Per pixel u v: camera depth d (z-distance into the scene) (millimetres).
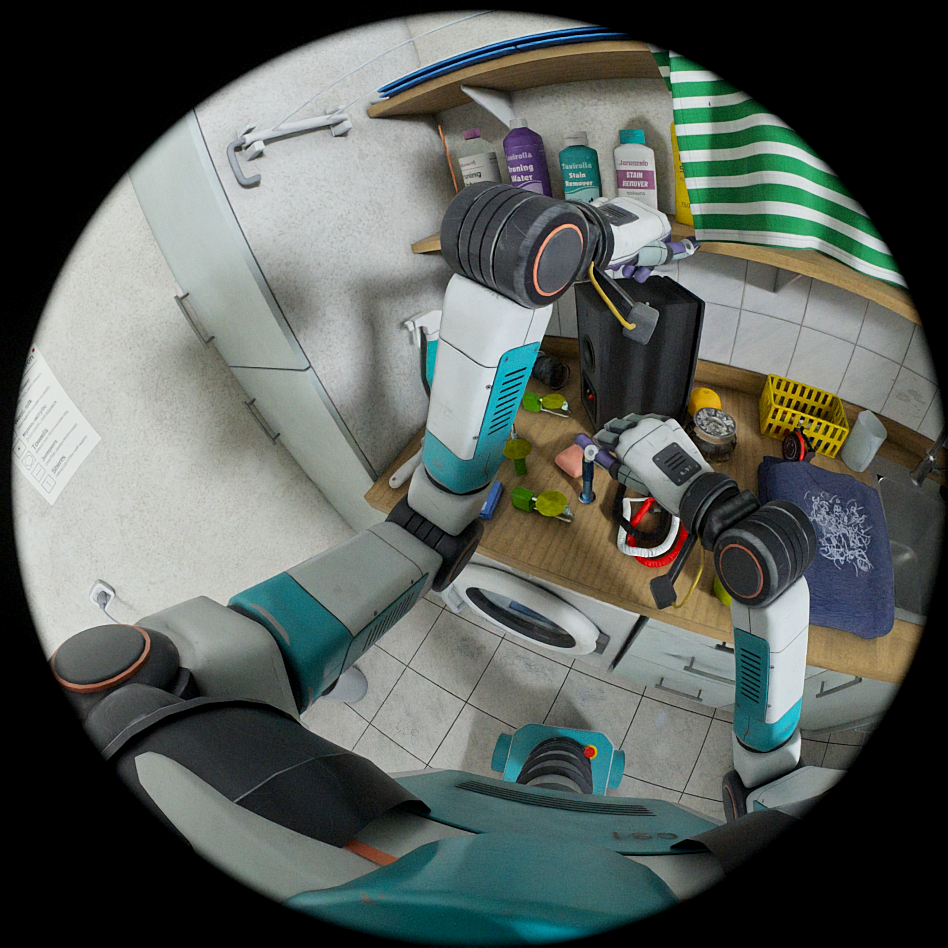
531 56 253
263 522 957
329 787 67
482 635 1367
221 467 800
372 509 934
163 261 493
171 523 694
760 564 198
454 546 355
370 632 243
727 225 205
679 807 141
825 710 512
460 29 319
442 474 314
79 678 63
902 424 439
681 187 392
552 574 543
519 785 194
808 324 496
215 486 795
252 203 349
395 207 572
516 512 633
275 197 374
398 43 343
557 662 1229
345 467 793
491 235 162
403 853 55
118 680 77
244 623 156
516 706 1150
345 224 500
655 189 421
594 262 215
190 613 153
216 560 832
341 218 488
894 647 258
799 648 200
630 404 628
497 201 157
